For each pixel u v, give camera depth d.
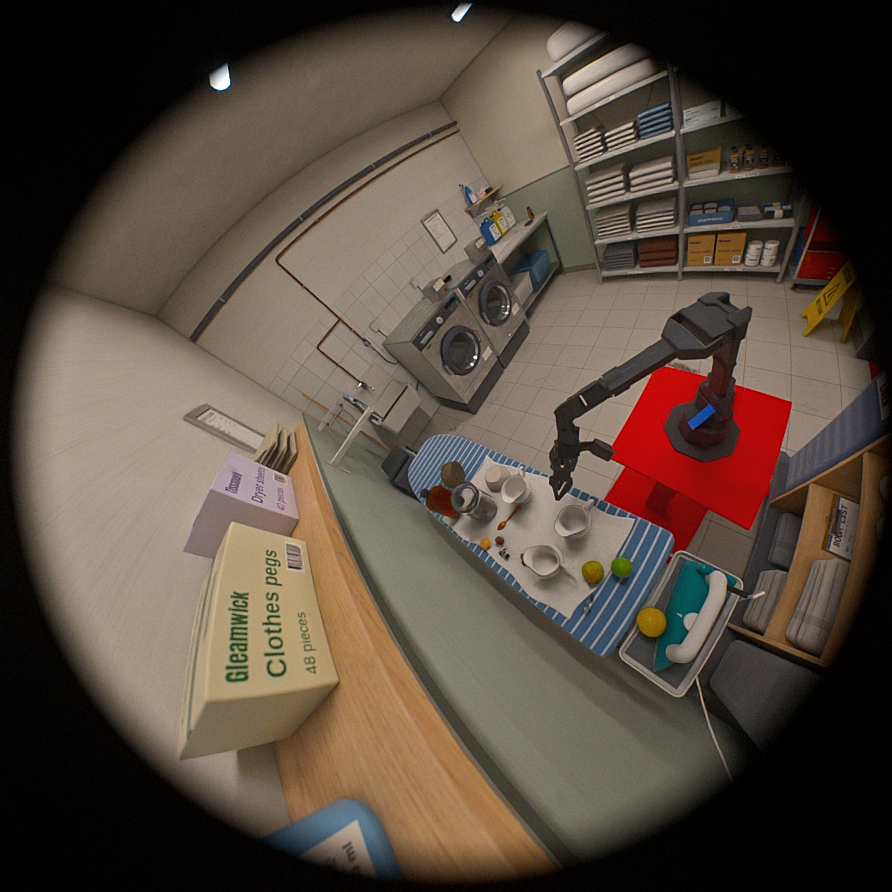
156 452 0.290
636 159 1.117
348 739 0.084
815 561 0.321
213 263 1.045
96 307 0.424
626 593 0.437
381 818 0.051
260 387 1.511
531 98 1.062
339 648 0.123
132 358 0.429
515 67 0.871
